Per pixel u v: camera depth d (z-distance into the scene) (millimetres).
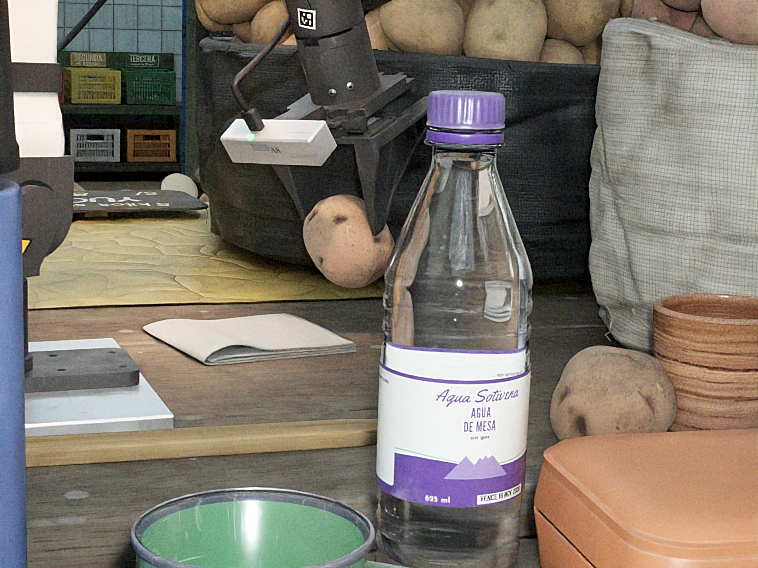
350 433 854
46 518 722
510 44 1288
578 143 1301
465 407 582
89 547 729
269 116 1357
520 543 709
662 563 526
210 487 776
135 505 745
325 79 1102
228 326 1141
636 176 1023
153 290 1293
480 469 588
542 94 1284
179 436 833
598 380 830
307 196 1158
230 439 832
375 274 1139
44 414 862
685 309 916
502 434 590
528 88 1279
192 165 5144
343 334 1156
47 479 781
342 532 515
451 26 1300
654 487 570
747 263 957
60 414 863
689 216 986
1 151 488
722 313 919
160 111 8552
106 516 730
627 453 613
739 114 948
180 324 1126
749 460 609
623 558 539
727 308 918
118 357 965
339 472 809
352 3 1086
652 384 833
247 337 1106
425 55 1287
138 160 8584
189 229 1652
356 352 1094
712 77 959
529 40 1294
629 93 1032
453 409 582
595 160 1113
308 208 1159
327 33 1084
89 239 1558
